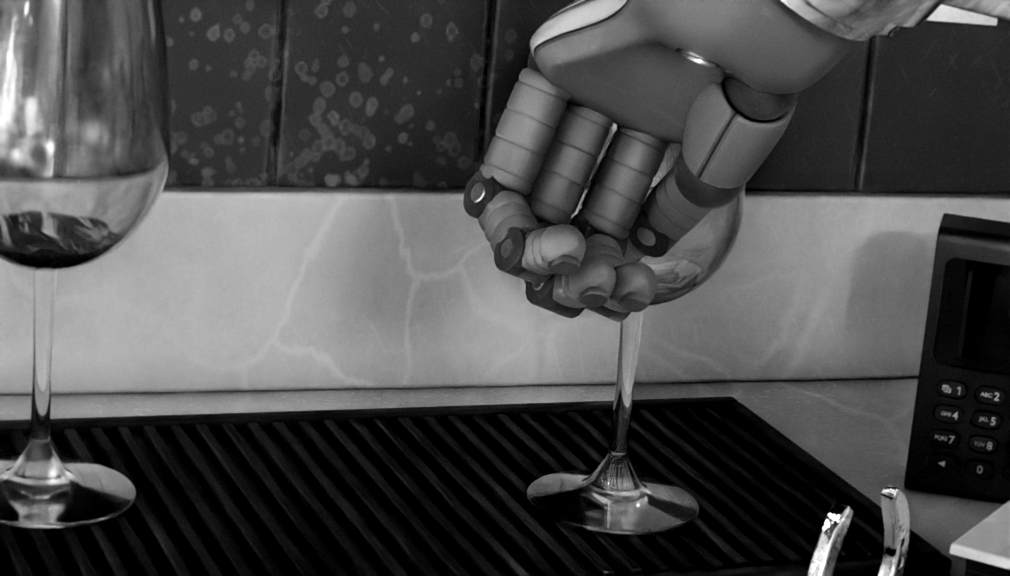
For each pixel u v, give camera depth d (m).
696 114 0.635
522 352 1.140
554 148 0.656
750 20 0.584
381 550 0.915
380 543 0.921
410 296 1.115
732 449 1.063
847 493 1.018
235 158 1.079
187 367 1.091
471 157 1.113
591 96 0.647
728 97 0.626
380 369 1.120
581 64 0.629
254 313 1.094
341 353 1.112
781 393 1.171
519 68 1.108
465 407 1.082
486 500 0.975
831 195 1.171
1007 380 1.029
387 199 1.099
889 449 1.104
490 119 1.111
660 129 0.654
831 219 1.171
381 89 1.091
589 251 0.658
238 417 1.044
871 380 1.203
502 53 1.103
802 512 1.005
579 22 0.624
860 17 0.575
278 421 1.049
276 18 1.067
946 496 1.050
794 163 1.164
